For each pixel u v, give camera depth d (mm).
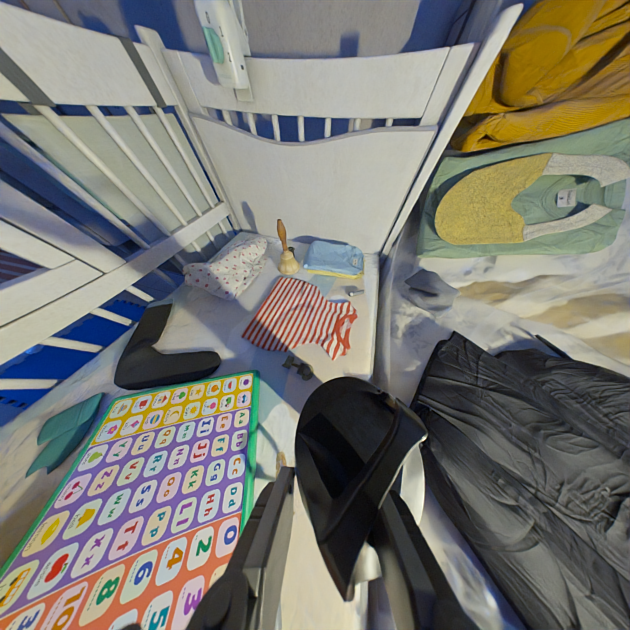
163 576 185
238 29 306
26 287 273
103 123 309
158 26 666
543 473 212
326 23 545
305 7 539
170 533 198
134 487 219
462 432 232
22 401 790
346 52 567
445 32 509
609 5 294
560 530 184
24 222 261
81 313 324
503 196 349
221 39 286
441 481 193
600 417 252
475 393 260
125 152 337
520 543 167
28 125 267
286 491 61
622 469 203
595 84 315
